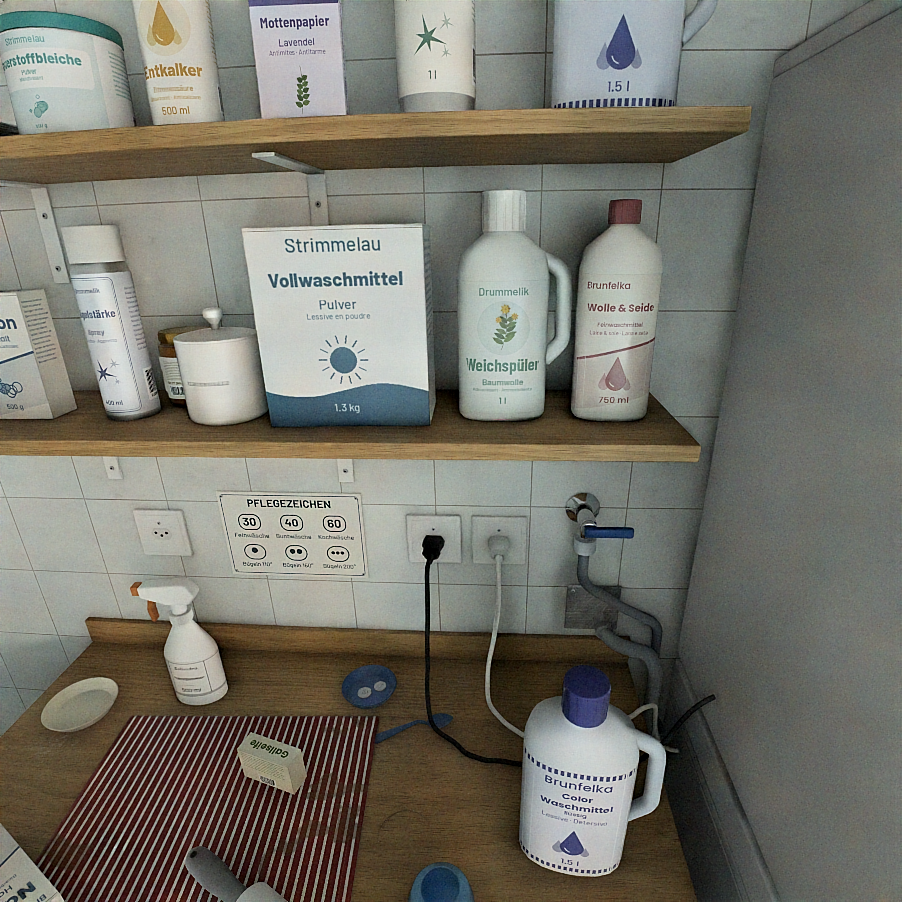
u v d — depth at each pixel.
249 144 0.479
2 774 0.738
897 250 0.397
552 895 0.598
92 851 0.641
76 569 0.949
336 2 0.512
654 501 0.826
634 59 0.488
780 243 0.569
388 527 0.873
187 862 0.616
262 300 0.579
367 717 0.833
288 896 0.598
